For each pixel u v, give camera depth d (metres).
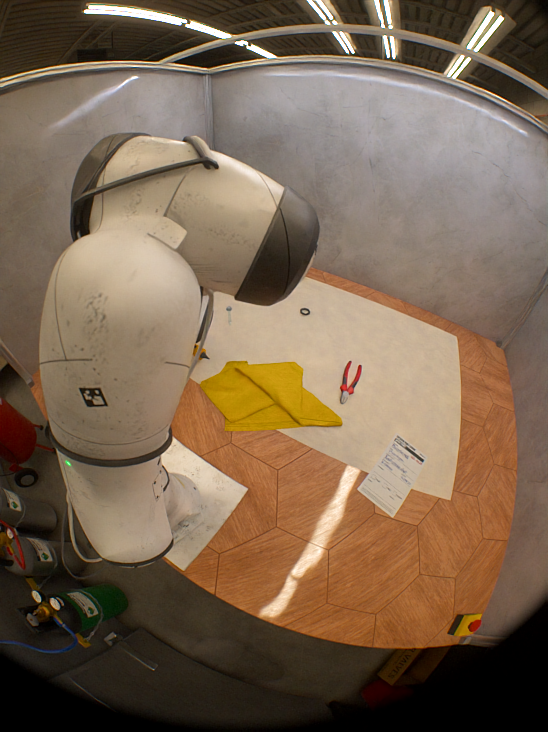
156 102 0.741
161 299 0.104
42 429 1.247
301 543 0.371
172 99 0.791
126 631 0.320
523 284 0.557
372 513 0.400
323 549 0.351
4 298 0.547
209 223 0.143
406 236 0.848
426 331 0.856
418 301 0.962
